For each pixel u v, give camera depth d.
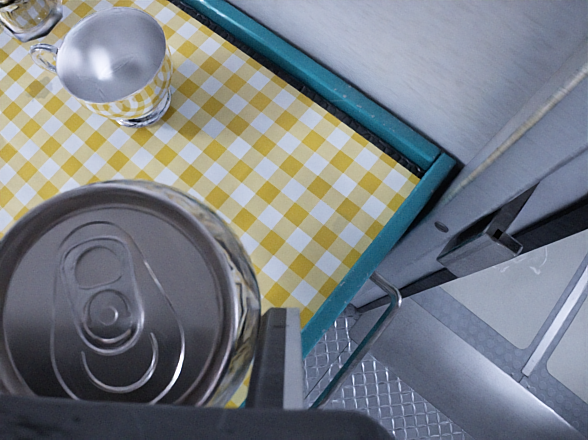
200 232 0.090
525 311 1.263
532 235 0.320
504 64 0.227
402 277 0.688
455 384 1.217
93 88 0.336
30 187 0.344
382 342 1.252
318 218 0.332
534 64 0.213
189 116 0.356
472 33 0.226
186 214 0.090
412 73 0.288
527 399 1.200
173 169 0.345
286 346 0.083
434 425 1.194
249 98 0.359
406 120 0.338
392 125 0.333
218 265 0.093
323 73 0.346
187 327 0.091
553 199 0.281
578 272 1.289
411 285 0.662
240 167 0.344
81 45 0.319
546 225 0.297
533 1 0.186
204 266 0.093
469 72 0.251
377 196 0.335
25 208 0.340
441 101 0.290
